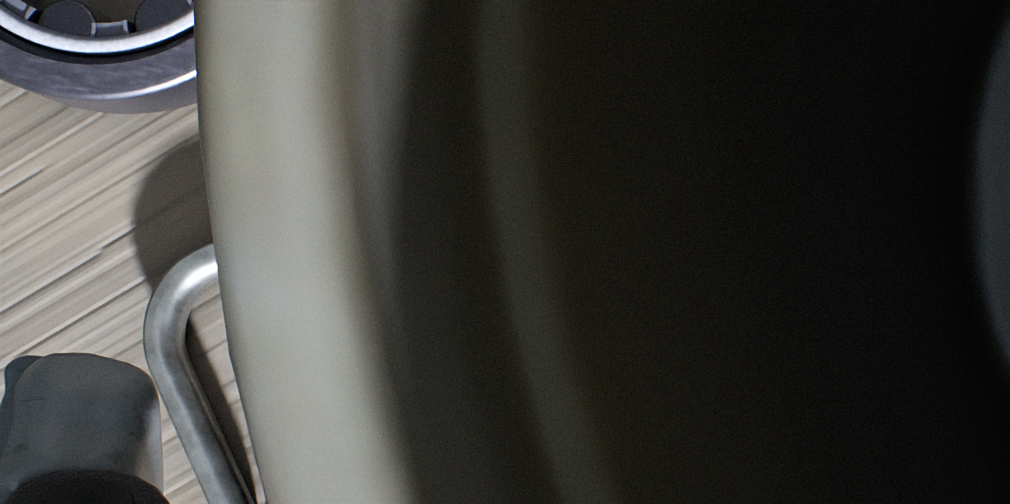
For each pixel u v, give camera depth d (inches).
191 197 13.89
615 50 7.58
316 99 5.24
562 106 7.04
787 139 9.65
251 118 5.22
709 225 8.47
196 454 13.41
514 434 6.33
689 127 8.36
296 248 5.18
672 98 8.18
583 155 7.18
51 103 14.06
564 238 6.89
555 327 6.75
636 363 7.26
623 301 7.31
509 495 6.04
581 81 7.23
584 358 6.82
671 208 8.05
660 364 7.52
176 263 13.51
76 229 13.98
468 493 5.63
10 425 7.01
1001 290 12.81
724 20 8.77
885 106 11.32
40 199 14.03
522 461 6.32
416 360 5.52
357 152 5.38
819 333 9.67
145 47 13.26
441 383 5.69
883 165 11.32
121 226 13.94
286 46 5.23
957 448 11.31
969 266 12.80
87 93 13.24
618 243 7.39
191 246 13.87
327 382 5.15
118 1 14.04
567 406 6.69
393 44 5.78
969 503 10.88
